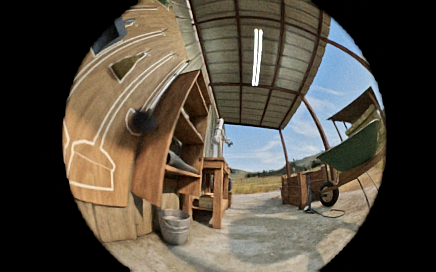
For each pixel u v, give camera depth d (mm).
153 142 457
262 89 2181
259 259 209
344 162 371
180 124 705
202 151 1017
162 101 650
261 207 1454
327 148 1054
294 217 679
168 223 380
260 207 1464
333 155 509
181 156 1016
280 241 342
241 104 2860
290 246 238
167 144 439
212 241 458
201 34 1093
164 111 574
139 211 345
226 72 1981
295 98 2024
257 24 775
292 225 520
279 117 2953
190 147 1057
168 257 164
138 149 451
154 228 397
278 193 2803
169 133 470
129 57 214
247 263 192
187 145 1075
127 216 228
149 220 391
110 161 227
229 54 1513
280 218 776
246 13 584
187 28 760
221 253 308
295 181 1245
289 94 2033
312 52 805
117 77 208
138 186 336
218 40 1225
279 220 735
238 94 2527
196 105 1083
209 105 1352
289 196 1334
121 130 313
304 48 835
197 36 1192
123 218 194
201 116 1264
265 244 360
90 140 112
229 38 1168
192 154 1013
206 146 2095
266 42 1076
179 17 441
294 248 198
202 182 1721
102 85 130
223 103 2972
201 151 1018
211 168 1117
